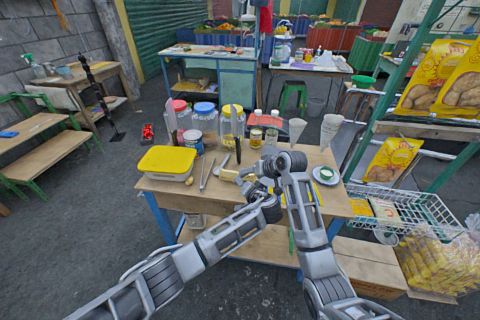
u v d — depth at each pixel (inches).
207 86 115.90
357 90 73.29
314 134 98.29
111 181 71.20
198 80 123.85
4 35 67.76
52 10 81.59
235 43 175.82
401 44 88.12
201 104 36.50
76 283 45.60
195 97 133.18
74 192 66.92
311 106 109.36
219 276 47.25
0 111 68.96
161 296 13.97
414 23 82.17
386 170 30.67
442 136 29.24
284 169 19.28
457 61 21.71
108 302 10.80
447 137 29.22
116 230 56.21
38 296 43.47
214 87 109.72
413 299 44.04
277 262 42.58
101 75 88.78
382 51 99.61
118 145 88.64
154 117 109.99
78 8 92.29
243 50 106.30
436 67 22.35
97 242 53.36
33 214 59.90
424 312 42.19
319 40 232.78
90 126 86.21
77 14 92.34
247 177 30.94
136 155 83.18
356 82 98.38
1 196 65.10
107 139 92.28
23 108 75.00
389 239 48.87
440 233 34.99
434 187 37.00
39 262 49.07
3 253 50.63
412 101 25.73
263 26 90.20
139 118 108.84
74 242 53.25
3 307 41.79
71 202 63.64
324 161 37.07
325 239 17.23
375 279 40.26
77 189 67.99
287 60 99.71
